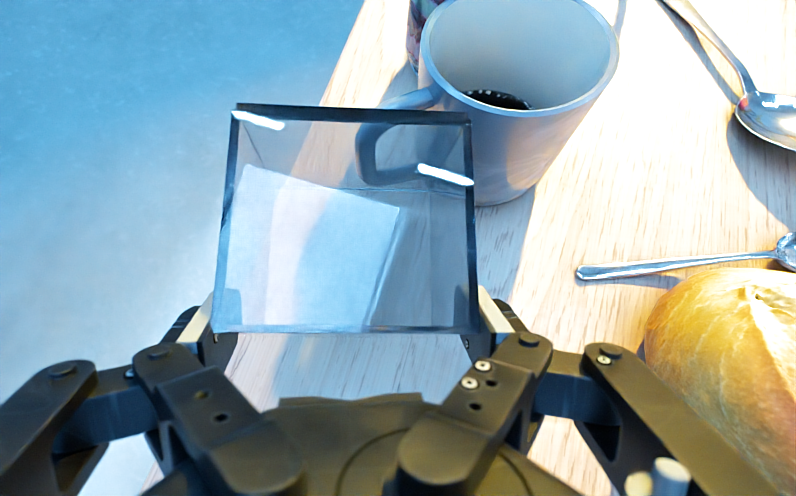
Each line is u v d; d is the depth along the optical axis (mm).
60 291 1023
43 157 1160
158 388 100
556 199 281
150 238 1073
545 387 125
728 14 339
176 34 1325
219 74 1269
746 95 304
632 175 287
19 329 991
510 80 272
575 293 257
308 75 1268
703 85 315
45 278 1035
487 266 263
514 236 271
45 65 1275
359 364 242
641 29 335
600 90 194
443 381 238
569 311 253
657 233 272
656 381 113
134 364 118
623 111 307
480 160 224
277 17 1353
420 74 213
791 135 289
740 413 174
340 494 82
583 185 285
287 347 245
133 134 1189
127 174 1141
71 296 1018
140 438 905
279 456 79
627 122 303
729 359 181
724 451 92
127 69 1273
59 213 1099
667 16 340
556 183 285
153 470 223
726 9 341
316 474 86
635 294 257
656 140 298
